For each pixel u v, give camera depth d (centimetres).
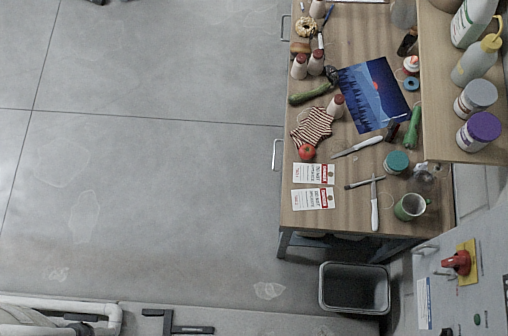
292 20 184.1
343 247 224.0
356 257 241.7
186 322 220.5
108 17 293.7
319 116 169.0
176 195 254.0
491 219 87.6
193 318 221.1
